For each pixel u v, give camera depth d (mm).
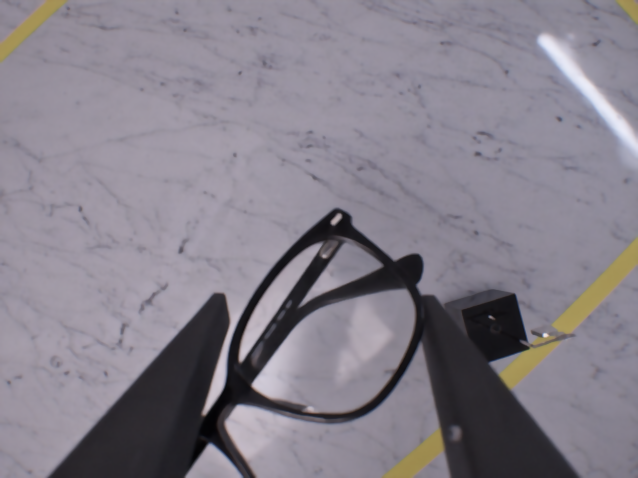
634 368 381
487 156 392
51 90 405
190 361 101
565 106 393
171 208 397
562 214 389
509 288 387
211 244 395
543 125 392
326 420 108
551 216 389
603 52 394
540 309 386
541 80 394
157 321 394
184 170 398
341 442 386
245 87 400
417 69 397
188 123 400
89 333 395
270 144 397
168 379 95
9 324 397
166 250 396
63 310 396
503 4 398
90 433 81
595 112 392
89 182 400
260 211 395
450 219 391
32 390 394
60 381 394
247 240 395
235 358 113
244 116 399
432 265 390
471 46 397
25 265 399
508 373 384
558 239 388
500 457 75
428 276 390
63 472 73
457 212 391
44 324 396
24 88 406
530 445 77
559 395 382
